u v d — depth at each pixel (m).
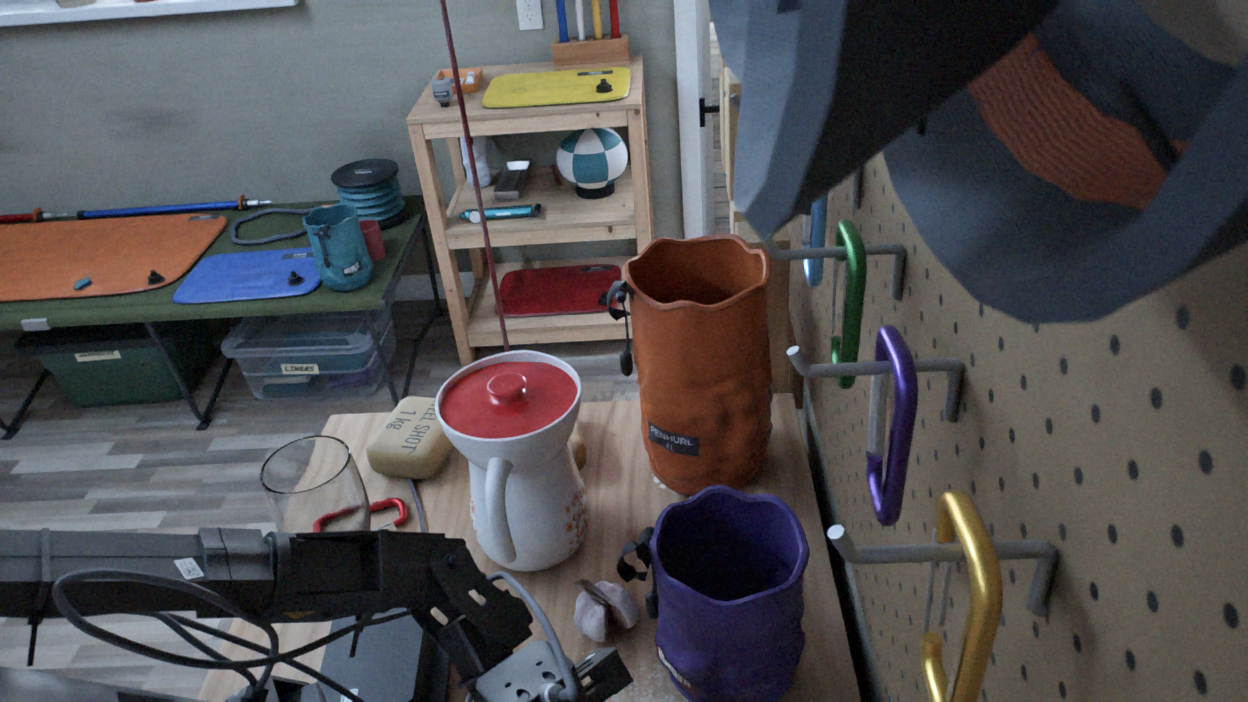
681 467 0.923
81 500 2.412
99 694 0.511
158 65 2.731
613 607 0.802
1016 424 0.339
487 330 2.723
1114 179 0.167
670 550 0.744
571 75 2.514
